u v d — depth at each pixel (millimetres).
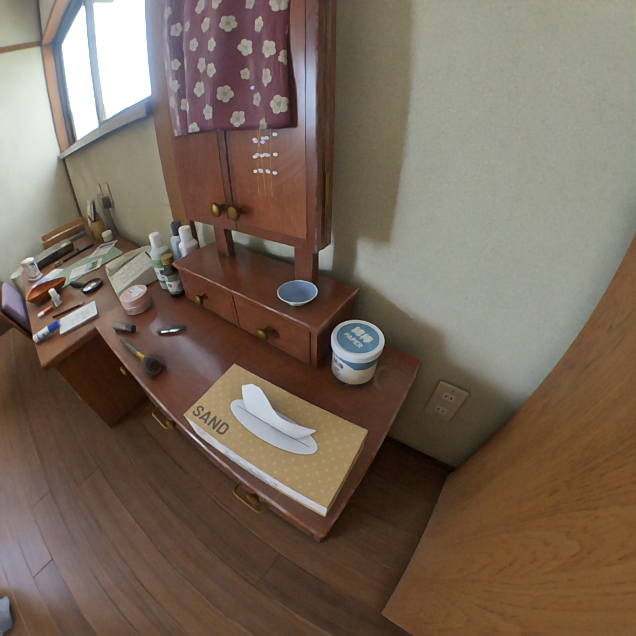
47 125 1134
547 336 376
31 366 986
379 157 391
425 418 678
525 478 292
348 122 380
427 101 297
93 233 1193
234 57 266
